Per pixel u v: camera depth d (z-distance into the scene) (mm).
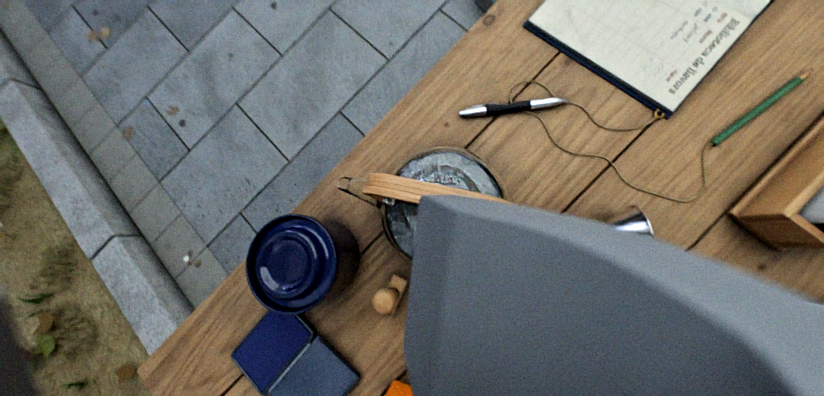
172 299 1212
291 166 1285
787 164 337
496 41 426
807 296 324
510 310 58
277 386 392
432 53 1257
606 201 371
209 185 1336
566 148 388
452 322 71
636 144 375
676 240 352
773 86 360
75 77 1567
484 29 432
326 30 1361
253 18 1439
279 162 1296
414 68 1260
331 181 435
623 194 369
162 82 1470
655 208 361
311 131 1294
